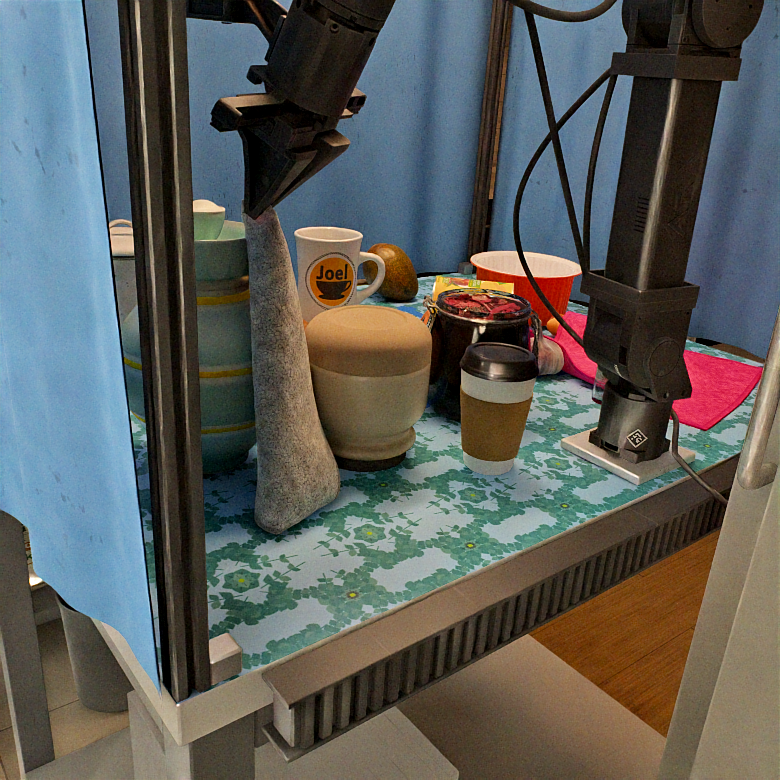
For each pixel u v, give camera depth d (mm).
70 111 347
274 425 560
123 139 952
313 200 1135
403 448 666
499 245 1332
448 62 1225
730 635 565
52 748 1115
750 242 1013
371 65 1151
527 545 575
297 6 471
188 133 313
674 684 1670
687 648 1781
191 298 339
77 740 1441
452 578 532
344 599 504
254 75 495
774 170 973
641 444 690
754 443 525
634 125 606
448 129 1266
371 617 489
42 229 391
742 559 595
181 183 318
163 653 415
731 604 611
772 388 508
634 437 688
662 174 590
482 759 1169
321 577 524
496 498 637
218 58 1005
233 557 539
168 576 383
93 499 437
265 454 562
